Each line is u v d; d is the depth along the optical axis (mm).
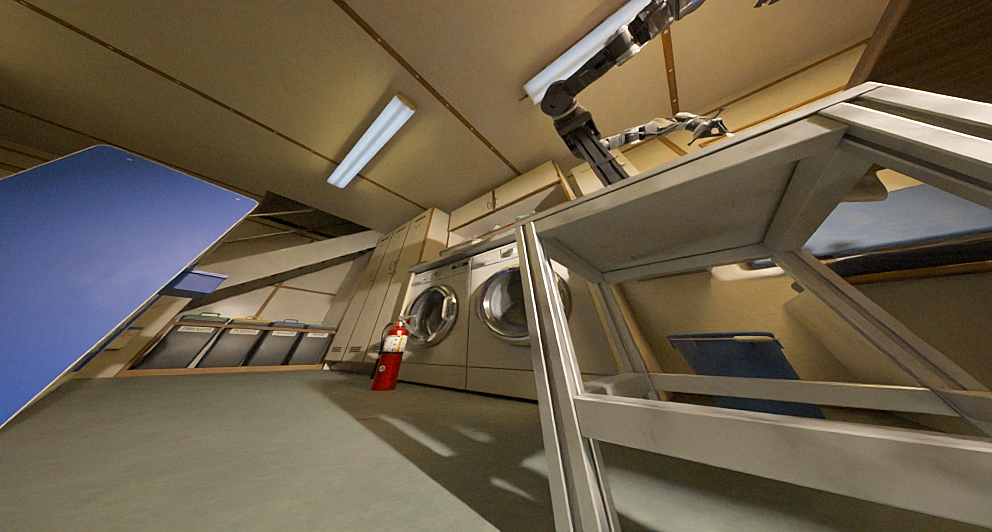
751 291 891
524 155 1868
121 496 245
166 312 1508
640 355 504
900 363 307
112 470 297
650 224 401
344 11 1080
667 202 342
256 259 1980
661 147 1535
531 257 348
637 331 938
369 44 1199
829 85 1107
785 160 229
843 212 821
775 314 821
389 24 1125
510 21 1111
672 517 220
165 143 1784
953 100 162
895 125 174
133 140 1760
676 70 1299
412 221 2488
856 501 246
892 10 300
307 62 1275
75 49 1228
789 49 1206
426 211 2373
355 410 606
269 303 2454
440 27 1134
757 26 1122
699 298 980
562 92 678
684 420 164
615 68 1292
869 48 340
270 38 1178
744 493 259
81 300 467
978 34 312
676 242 465
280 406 643
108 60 1273
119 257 524
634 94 1421
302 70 1312
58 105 1511
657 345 983
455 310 1135
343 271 3202
